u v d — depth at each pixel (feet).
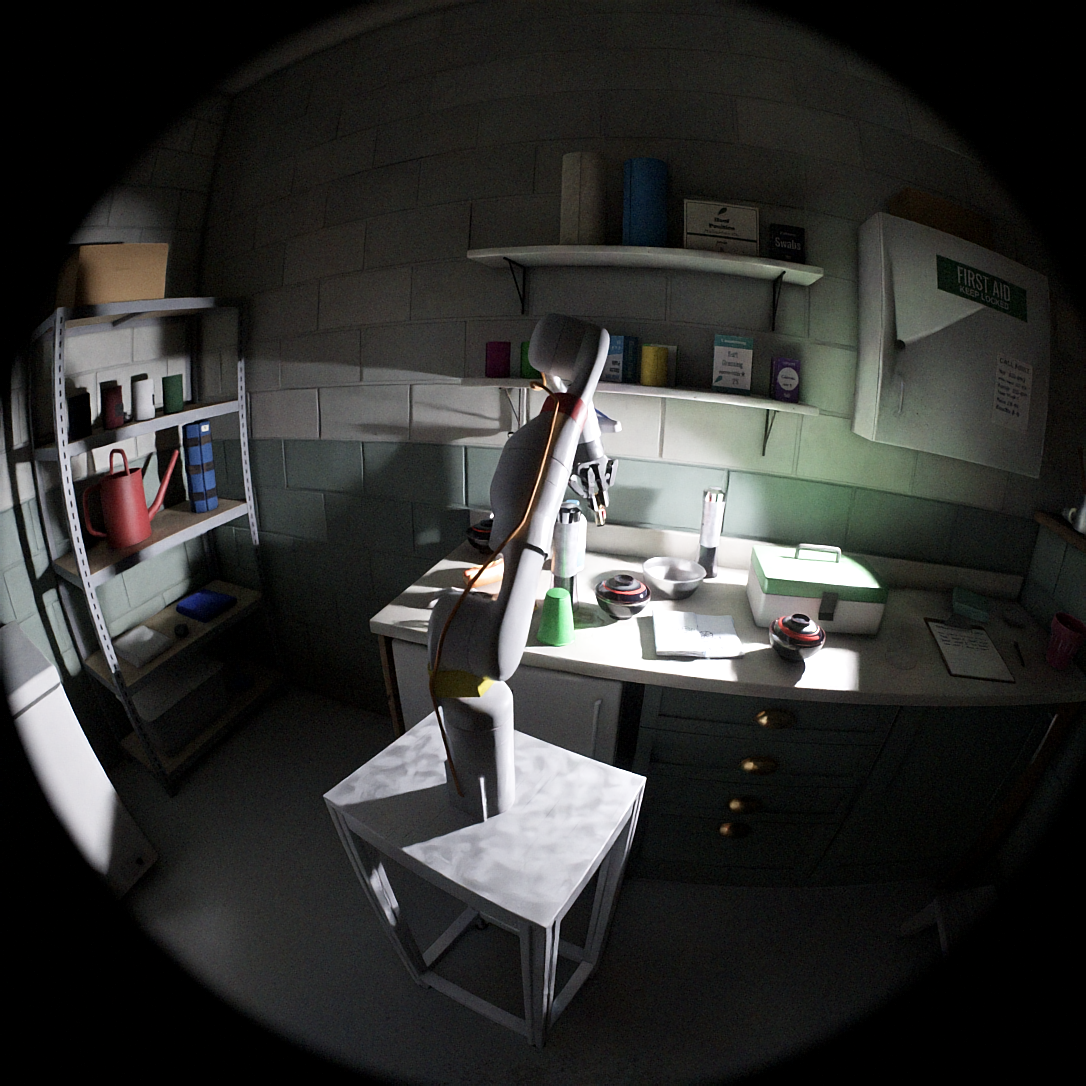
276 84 4.193
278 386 5.683
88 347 3.905
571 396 2.162
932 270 2.991
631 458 4.960
